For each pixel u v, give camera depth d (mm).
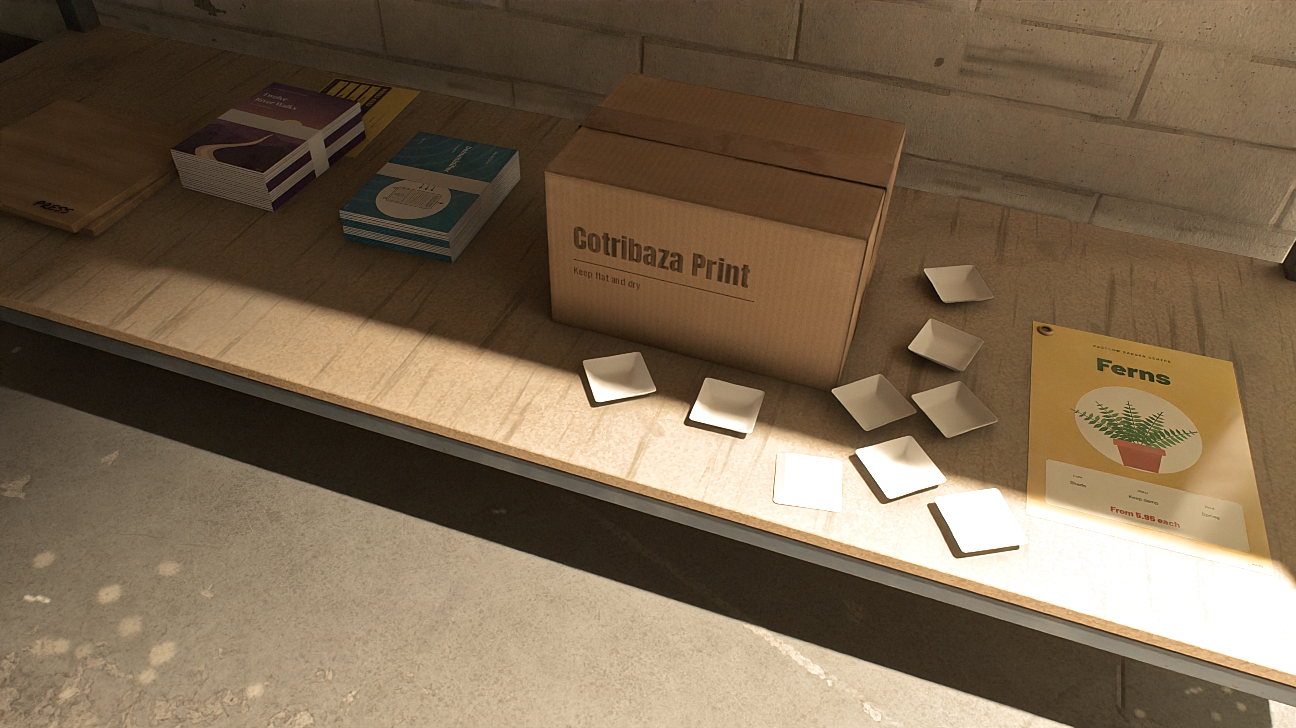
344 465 1220
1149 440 983
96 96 1464
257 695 988
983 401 1020
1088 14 1191
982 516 903
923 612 1082
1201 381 1051
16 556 1106
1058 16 1204
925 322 1115
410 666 1016
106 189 1233
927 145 1371
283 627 1047
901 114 1354
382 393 1005
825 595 1095
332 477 1205
